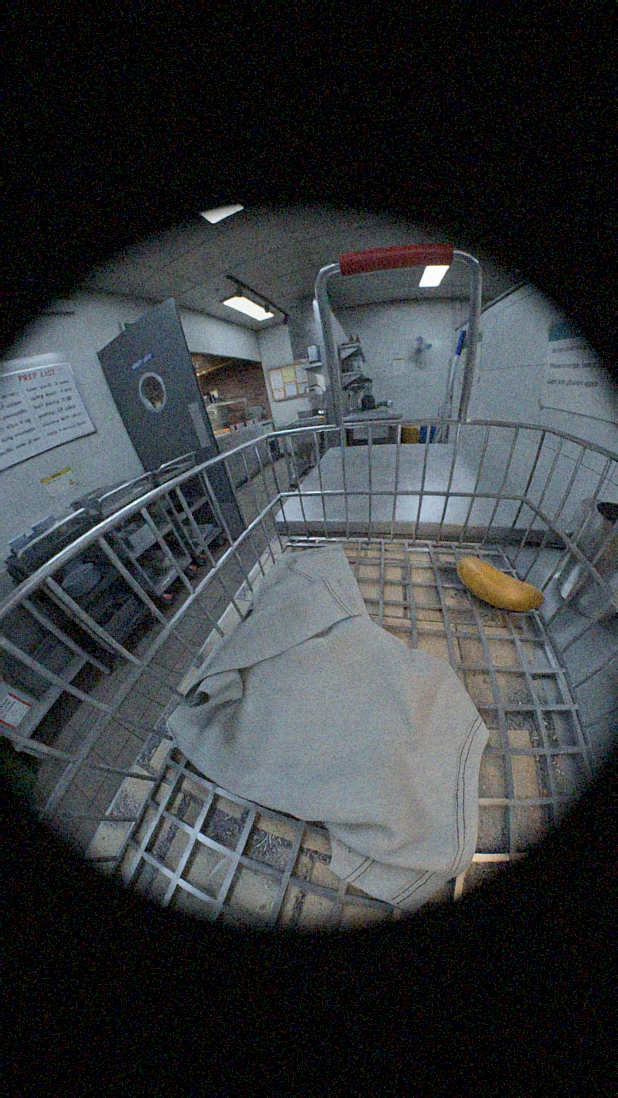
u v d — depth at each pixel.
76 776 0.732
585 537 0.190
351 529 0.425
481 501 0.400
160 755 0.177
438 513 0.386
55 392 1.102
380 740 0.149
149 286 1.326
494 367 0.566
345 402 2.822
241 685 0.208
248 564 1.923
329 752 0.155
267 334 3.453
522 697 0.161
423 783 0.130
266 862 0.109
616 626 0.172
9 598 0.075
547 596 0.238
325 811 0.117
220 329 2.625
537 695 0.158
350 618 0.245
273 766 0.154
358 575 0.335
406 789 0.121
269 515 2.631
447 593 0.278
